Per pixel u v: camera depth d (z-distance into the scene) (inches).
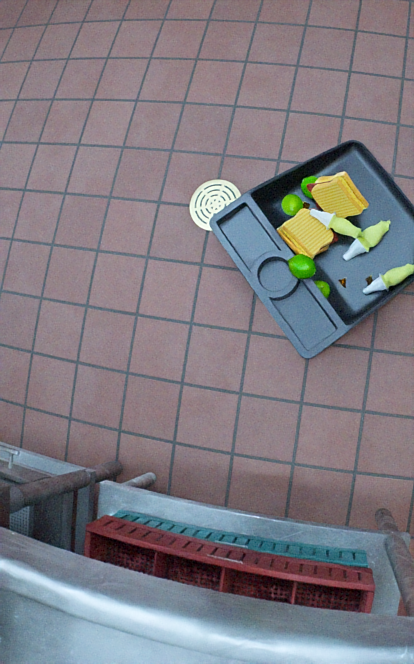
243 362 53.94
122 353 54.04
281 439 52.63
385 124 58.40
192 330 54.49
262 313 54.80
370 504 51.49
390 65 59.78
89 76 59.89
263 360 53.98
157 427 52.75
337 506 51.46
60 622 18.08
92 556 32.52
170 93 59.23
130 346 54.17
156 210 56.71
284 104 58.84
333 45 60.26
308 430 52.79
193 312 54.80
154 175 57.42
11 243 56.16
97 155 57.93
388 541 38.83
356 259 55.63
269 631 16.16
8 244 56.14
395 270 53.31
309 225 53.66
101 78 59.79
